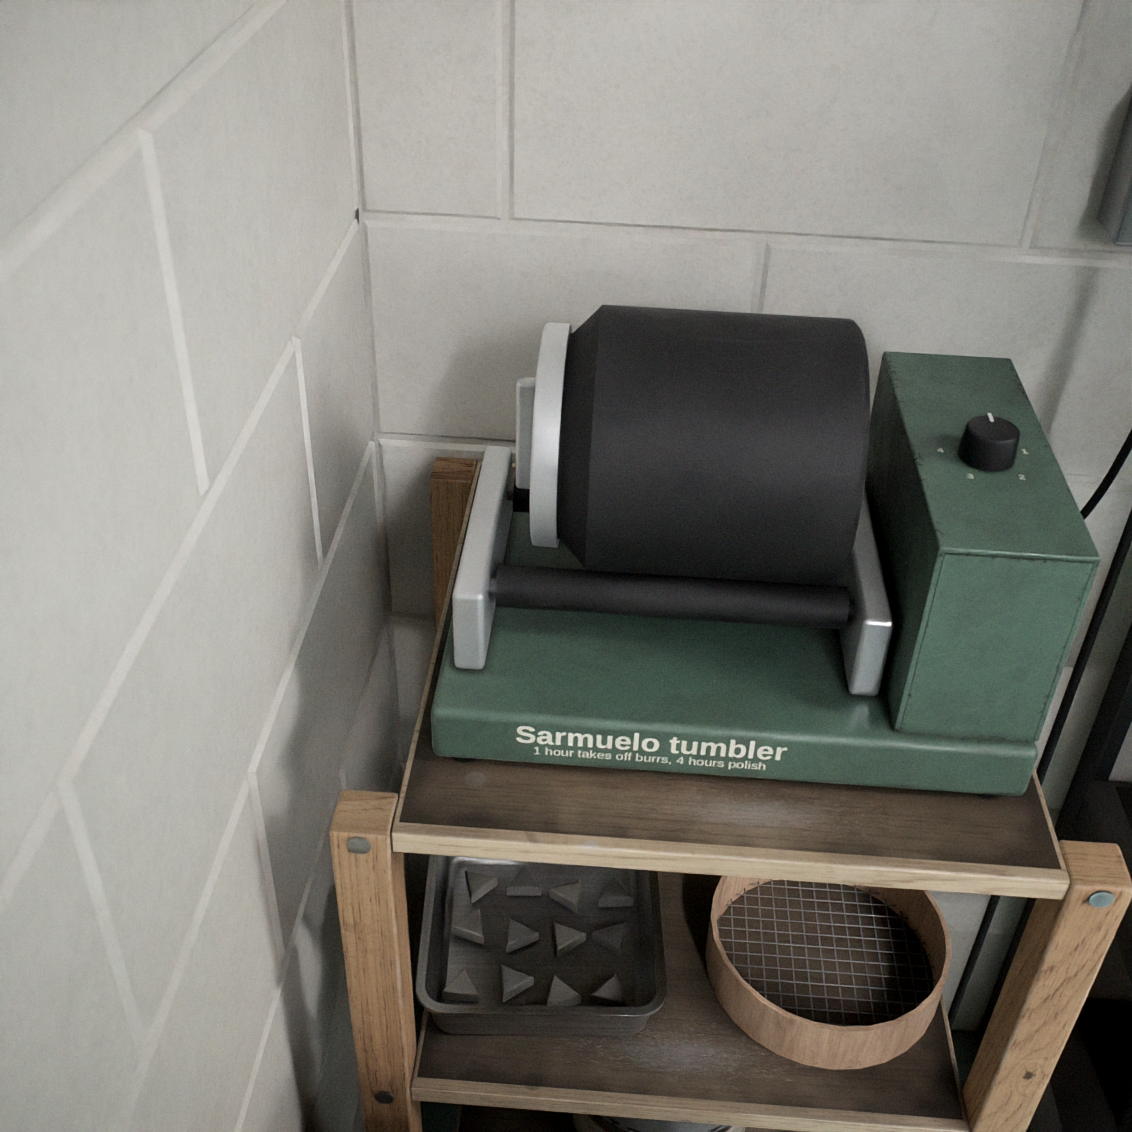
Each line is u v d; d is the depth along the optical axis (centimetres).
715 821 80.3
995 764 79.7
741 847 78.6
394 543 120.4
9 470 46.2
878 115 94.2
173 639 64.8
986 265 100.4
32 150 46.4
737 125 95.3
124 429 56.7
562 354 77.2
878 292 102.4
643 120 95.6
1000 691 77.5
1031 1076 88.8
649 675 83.6
